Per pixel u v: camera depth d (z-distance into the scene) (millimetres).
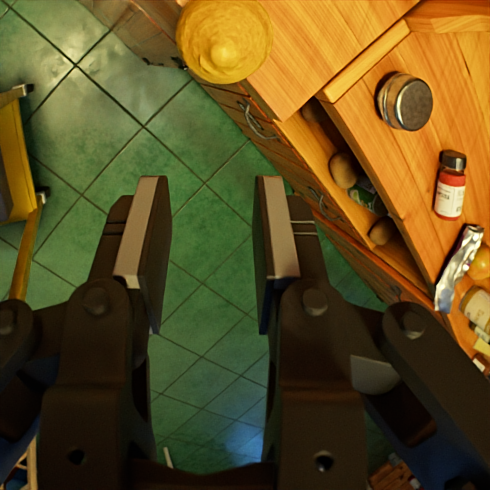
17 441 60
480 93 466
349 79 376
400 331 63
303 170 950
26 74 926
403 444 65
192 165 1304
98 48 983
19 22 832
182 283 1529
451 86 437
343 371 57
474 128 495
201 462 2315
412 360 58
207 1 211
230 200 1432
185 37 224
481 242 658
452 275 624
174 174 1294
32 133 1025
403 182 483
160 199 89
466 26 302
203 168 1326
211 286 1595
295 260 76
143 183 92
